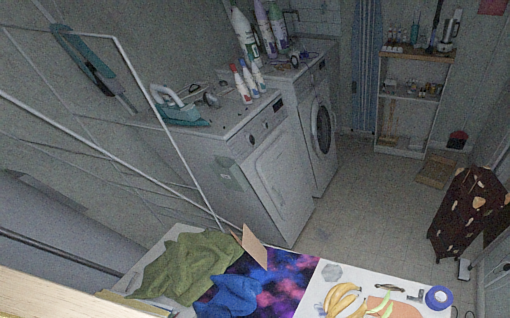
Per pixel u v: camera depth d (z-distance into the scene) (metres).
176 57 1.178
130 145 1.087
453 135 2.383
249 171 1.112
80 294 0.183
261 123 1.101
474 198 1.119
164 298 0.612
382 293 0.622
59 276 0.688
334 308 0.526
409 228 1.943
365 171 2.375
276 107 1.176
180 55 1.193
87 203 0.994
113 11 0.919
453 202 1.329
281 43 1.405
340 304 0.524
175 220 1.402
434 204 2.105
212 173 1.161
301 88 1.351
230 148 0.961
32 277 0.192
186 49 1.213
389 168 2.404
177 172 1.251
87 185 0.979
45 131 0.833
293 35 2.010
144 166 1.166
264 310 0.592
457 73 1.952
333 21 1.876
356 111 2.382
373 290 0.627
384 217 2.013
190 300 0.589
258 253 0.617
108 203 1.064
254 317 0.583
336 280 0.639
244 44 1.209
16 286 0.186
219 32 1.362
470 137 2.397
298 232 1.849
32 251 0.618
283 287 0.629
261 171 1.148
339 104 2.422
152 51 1.075
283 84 1.279
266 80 1.286
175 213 1.341
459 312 1.532
